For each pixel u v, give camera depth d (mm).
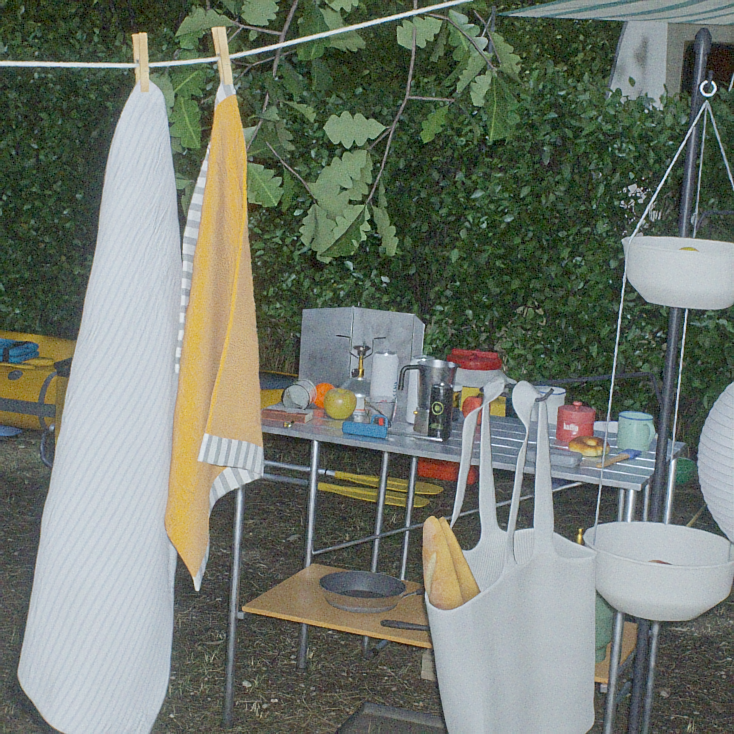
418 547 5820
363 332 4309
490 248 7498
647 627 3307
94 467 2021
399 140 7701
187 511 2071
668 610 2928
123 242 2006
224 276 2120
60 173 8428
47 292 8665
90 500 2023
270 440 7311
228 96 2061
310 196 7979
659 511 3265
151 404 2043
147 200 2016
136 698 2077
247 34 11154
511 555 2906
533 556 2938
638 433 3927
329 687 4453
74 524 2026
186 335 2061
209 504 2189
